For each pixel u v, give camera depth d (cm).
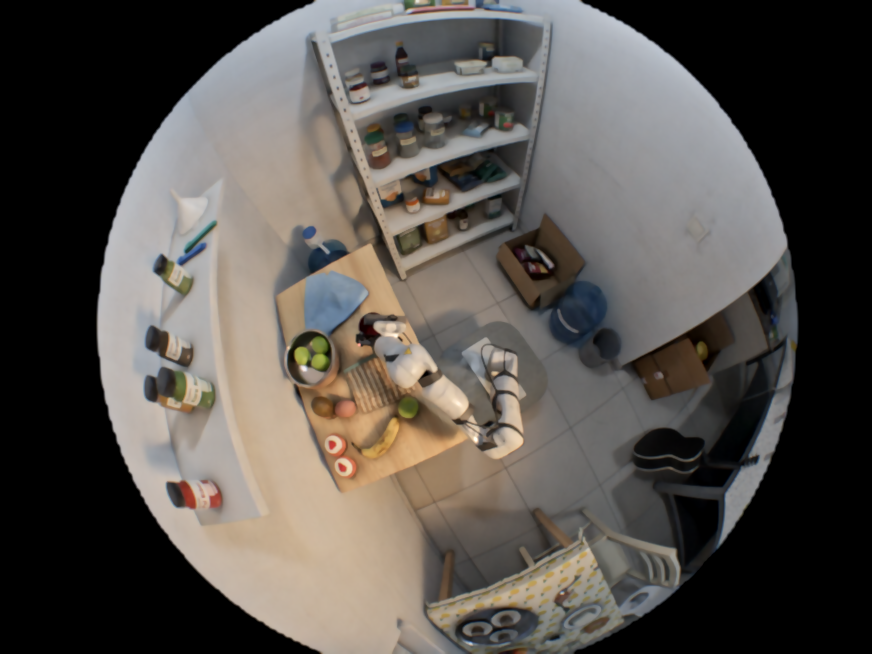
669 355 125.3
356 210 166.1
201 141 62.0
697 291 80.7
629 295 125.6
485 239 200.3
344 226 172.7
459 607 64.3
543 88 96.8
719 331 111.7
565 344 171.4
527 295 168.5
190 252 39.9
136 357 25.7
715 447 114.0
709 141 41.1
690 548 85.6
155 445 23.1
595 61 59.8
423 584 85.4
